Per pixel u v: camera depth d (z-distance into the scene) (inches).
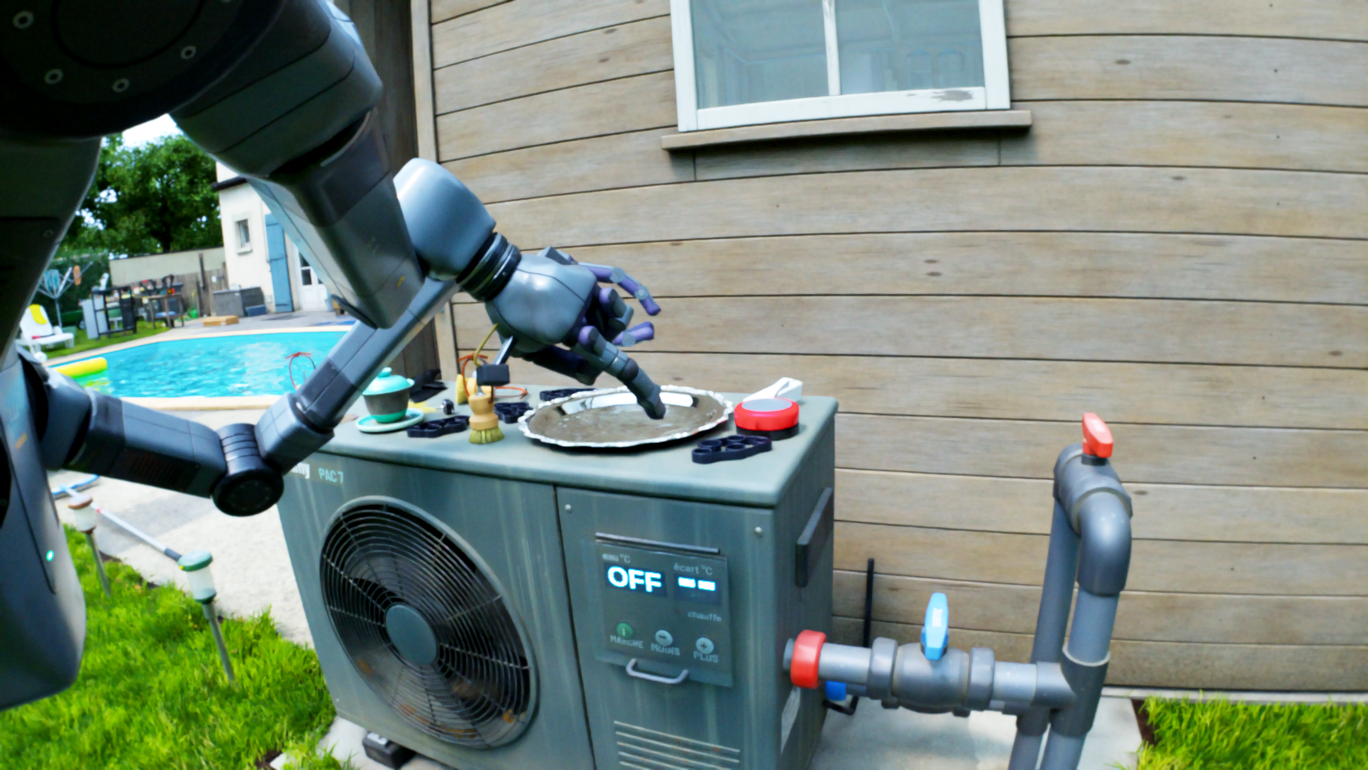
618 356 23.50
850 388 53.22
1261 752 38.72
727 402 41.29
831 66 47.20
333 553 45.17
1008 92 42.74
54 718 47.85
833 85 47.50
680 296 57.15
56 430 23.35
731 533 31.09
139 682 55.48
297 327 390.69
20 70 4.36
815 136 49.07
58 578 16.54
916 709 41.37
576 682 37.32
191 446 29.64
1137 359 43.90
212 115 7.69
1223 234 39.59
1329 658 40.86
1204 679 45.75
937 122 44.88
